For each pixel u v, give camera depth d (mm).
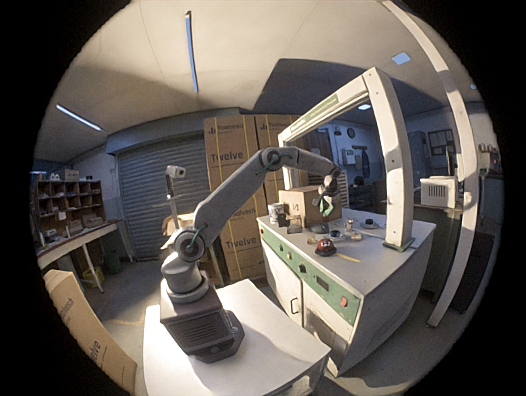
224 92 1743
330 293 426
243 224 1403
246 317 472
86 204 1399
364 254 447
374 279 312
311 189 888
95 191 1609
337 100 556
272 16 634
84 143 1351
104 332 307
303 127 877
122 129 1694
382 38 651
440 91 1033
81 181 1254
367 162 3464
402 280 358
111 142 1646
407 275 370
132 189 2059
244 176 379
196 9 434
